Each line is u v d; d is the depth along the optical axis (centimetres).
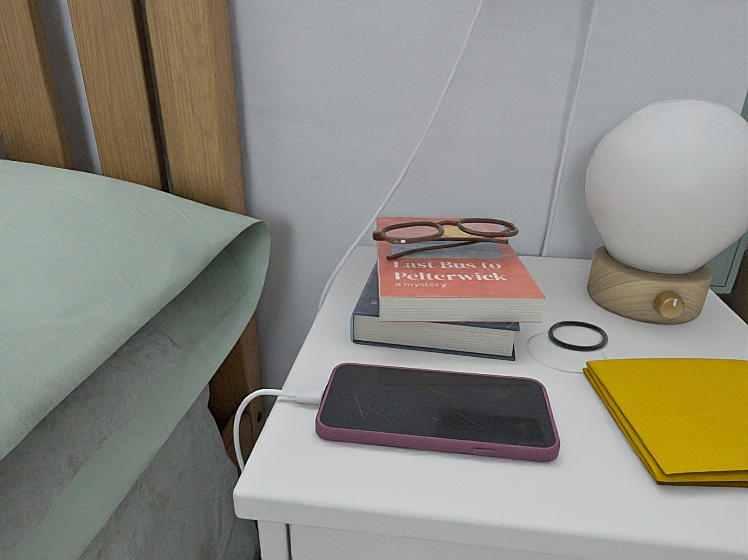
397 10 56.0
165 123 56.0
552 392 38.6
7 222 34.1
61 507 34.1
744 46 53.4
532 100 58.0
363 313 42.8
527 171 61.2
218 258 58.7
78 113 65.0
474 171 62.0
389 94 59.6
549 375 40.5
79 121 65.4
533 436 32.8
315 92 60.5
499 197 62.9
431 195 63.8
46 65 57.8
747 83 54.8
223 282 57.9
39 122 59.8
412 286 42.4
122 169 60.9
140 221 42.9
